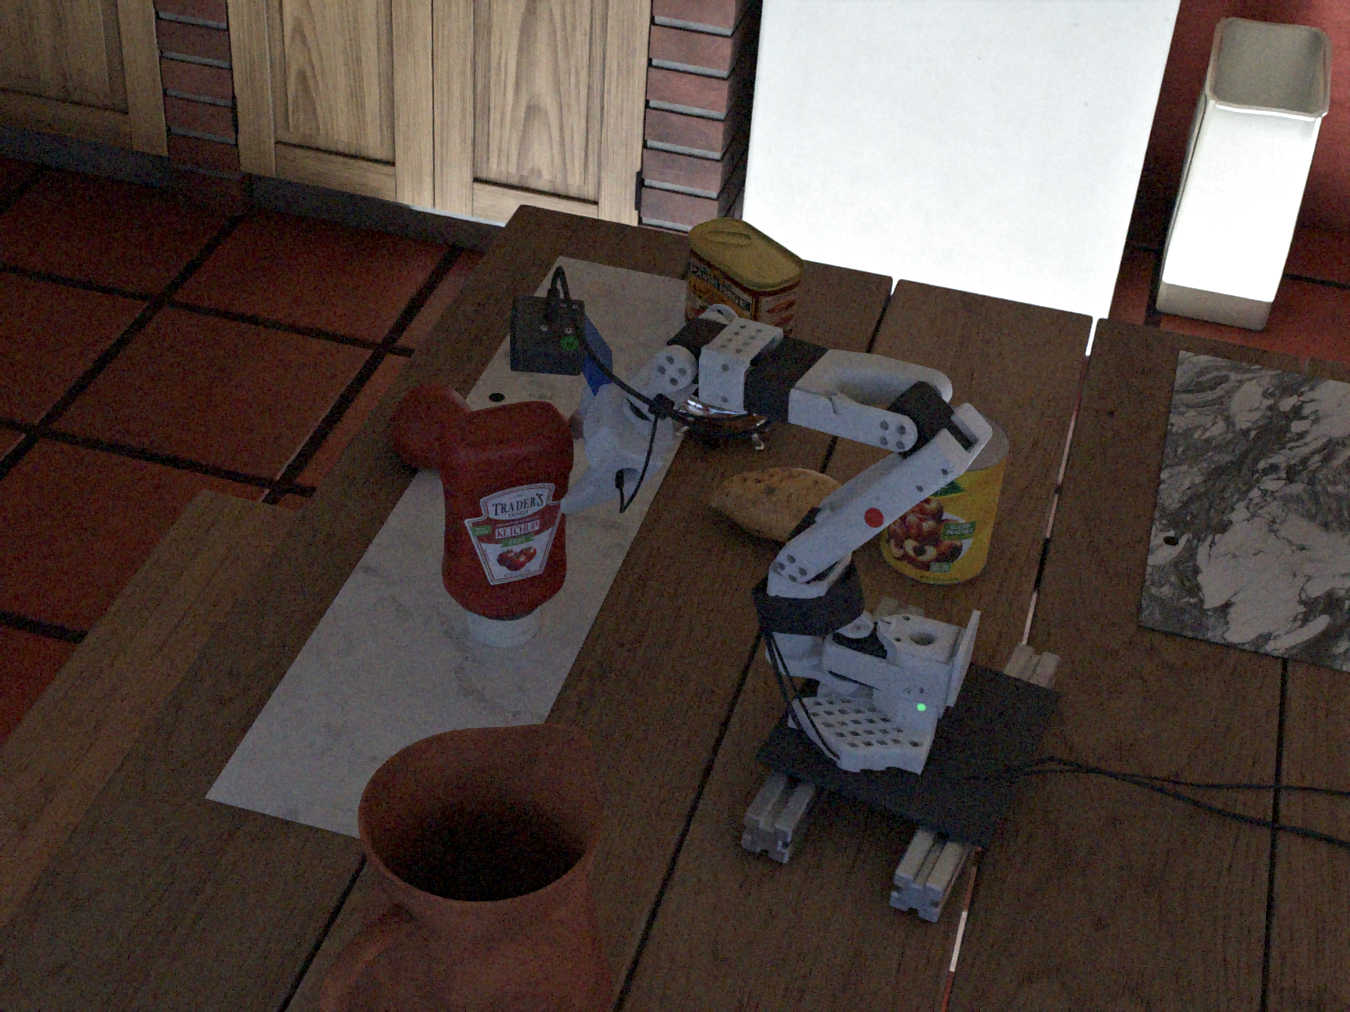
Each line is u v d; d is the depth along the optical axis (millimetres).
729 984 1129
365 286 3113
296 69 3066
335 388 2892
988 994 1134
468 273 3159
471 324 1649
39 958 1117
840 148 2885
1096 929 1176
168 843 1189
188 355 2938
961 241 2918
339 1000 892
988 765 1226
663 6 2832
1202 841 1236
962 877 1202
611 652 1342
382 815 966
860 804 1245
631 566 1415
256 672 1308
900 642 1202
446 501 1286
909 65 2782
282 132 3147
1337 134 3319
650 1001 1117
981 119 2799
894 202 2911
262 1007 1099
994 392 1612
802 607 1199
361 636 1340
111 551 2579
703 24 2837
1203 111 2991
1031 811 1248
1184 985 1146
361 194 3164
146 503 2660
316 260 3165
